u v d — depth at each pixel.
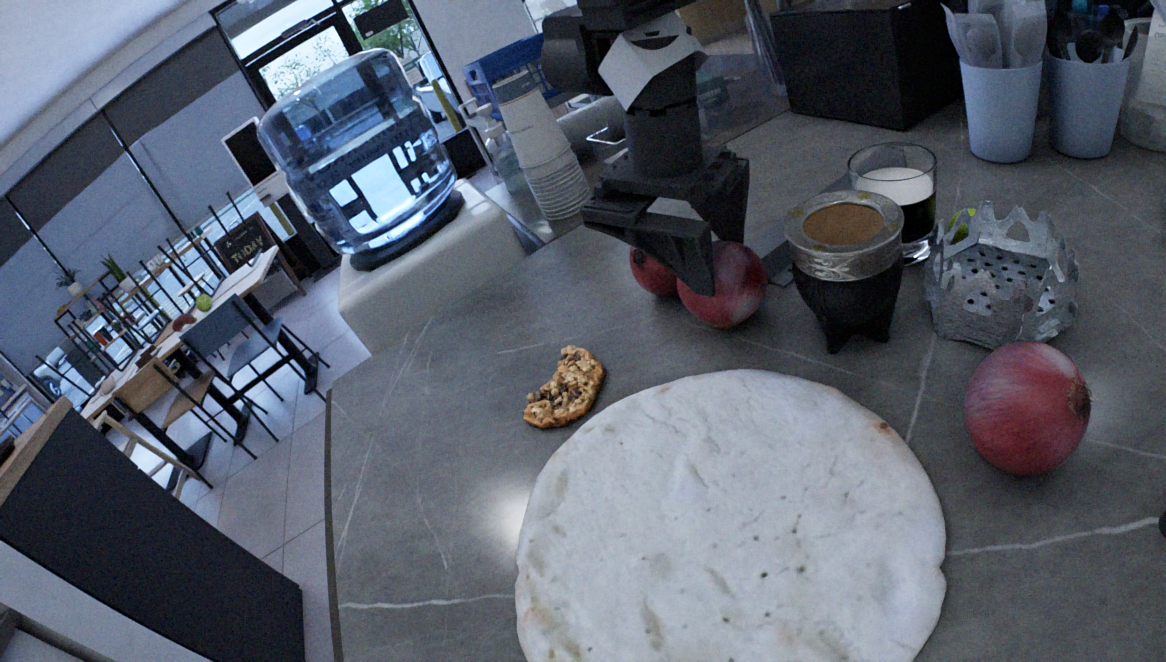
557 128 0.727
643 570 0.284
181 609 0.936
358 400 0.578
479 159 4.988
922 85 0.584
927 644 0.196
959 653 0.185
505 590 0.315
